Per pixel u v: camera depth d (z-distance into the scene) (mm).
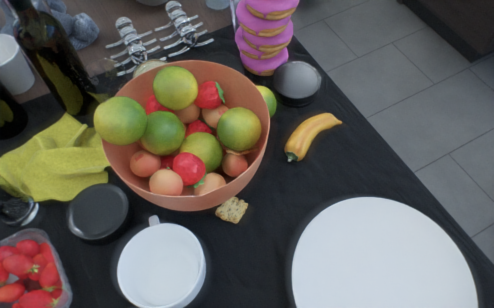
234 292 626
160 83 615
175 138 606
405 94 1800
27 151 733
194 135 634
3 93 711
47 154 709
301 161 747
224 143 623
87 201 671
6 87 731
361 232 663
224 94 706
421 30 2010
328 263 637
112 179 727
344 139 772
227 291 626
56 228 680
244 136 607
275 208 698
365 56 1920
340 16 2064
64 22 858
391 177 730
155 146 602
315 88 796
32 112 805
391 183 724
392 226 666
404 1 2100
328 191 715
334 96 827
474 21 1762
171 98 617
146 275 629
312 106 814
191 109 680
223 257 654
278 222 684
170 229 605
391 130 1699
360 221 670
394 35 1992
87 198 674
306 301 598
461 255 628
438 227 652
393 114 1742
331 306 604
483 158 1629
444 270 628
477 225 1483
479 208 1517
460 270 621
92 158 737
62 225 683
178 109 642
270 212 694
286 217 689
